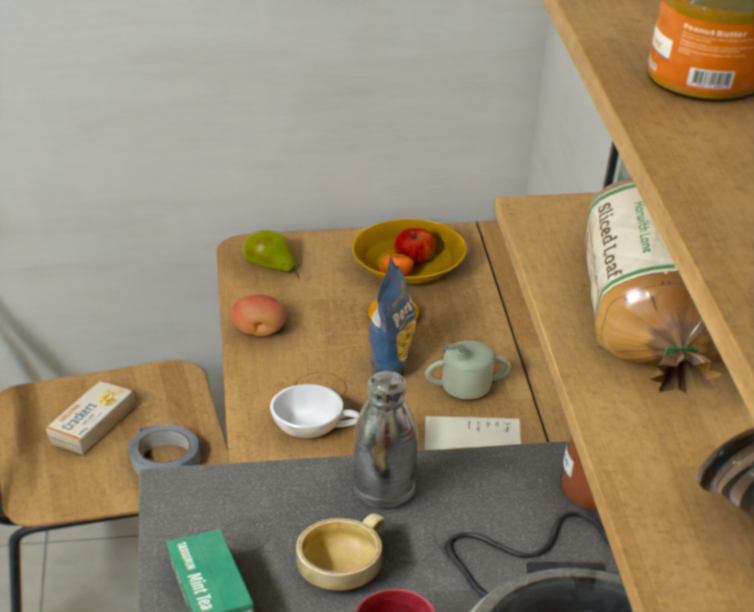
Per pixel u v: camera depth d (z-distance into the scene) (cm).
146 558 153.9
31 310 244.8
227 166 221.3
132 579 254.4
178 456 222.8
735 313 69.2
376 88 211.2
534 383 199.0
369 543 153.0
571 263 119.9
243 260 222.4
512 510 160.0
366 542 153.3
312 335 207.4
